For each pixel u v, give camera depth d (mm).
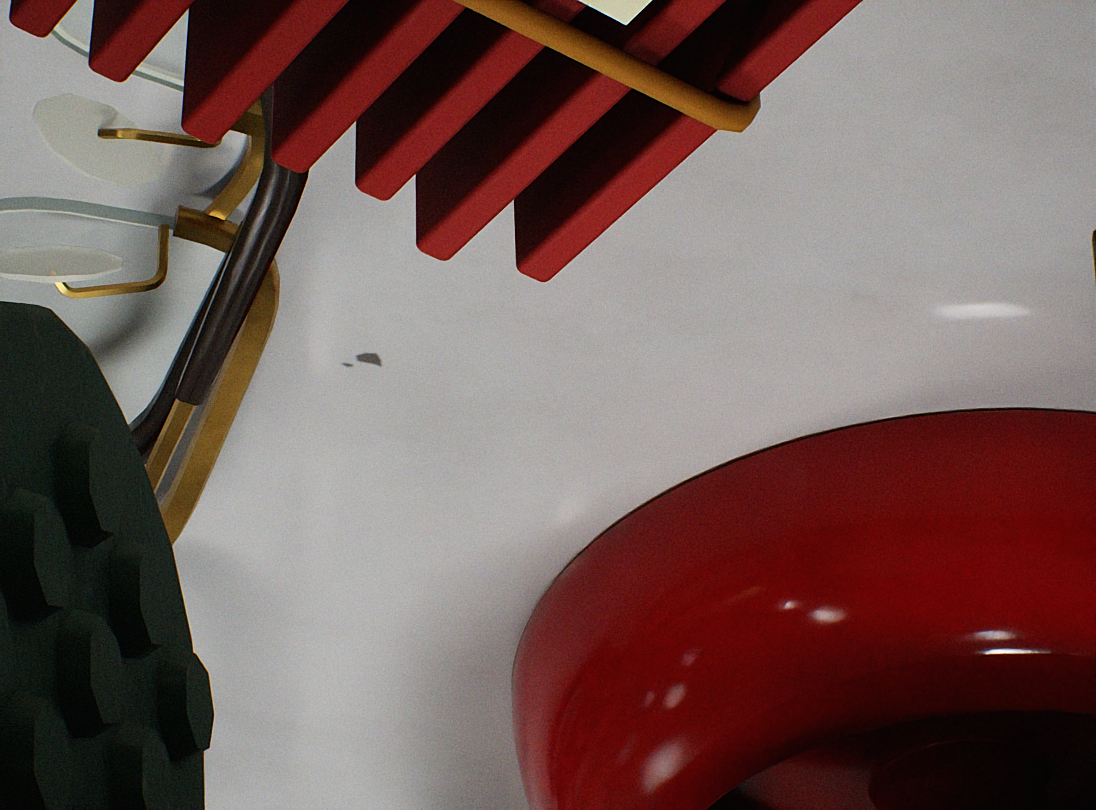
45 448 66
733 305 285
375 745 350
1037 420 299
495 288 282
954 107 263
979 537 292
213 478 306
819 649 294
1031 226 277
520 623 330
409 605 326
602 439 302
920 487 295
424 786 358
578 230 148
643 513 311
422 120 142
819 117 264
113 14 139
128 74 140
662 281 282
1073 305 287
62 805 62
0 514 63
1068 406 300
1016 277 283
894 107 263
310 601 325
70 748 65
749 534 300
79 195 269
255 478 306
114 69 140
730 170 269
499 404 297
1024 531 292
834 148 267
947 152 268
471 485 308
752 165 269
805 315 287
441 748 351
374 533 314
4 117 261
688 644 301
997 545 292
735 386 296
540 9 136
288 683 338
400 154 144
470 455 304
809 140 266
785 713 297
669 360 292
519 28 134
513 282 281
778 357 292
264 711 343
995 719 321
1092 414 300
